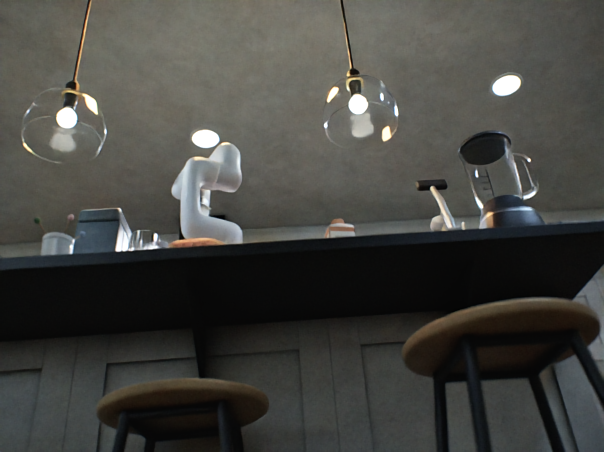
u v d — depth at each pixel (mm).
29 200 3922
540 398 1106
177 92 3236
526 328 964
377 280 1392
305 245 1258
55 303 1349
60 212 4064
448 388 1463
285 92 3306
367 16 2925
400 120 3581
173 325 1504
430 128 3666
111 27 2850
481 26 3038
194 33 2921
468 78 3337
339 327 1532
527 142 3864
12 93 3141
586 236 1301
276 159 3788
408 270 1363
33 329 1453
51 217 4103
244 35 2957
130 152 3612
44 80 3087
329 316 1541
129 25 2850
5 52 2919
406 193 4231
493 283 1460
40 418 1393
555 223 1322
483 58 3221
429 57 3182
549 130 3781
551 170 4148
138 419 1138
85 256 1231
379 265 1331
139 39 2923
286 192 4096
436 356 1039
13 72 3026
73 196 3927
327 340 1513
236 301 1420
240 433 1287
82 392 1428
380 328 1534
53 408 1406
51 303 1347
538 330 976
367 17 2930
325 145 3715
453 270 1383
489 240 1279
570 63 3308
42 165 3642
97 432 1379
